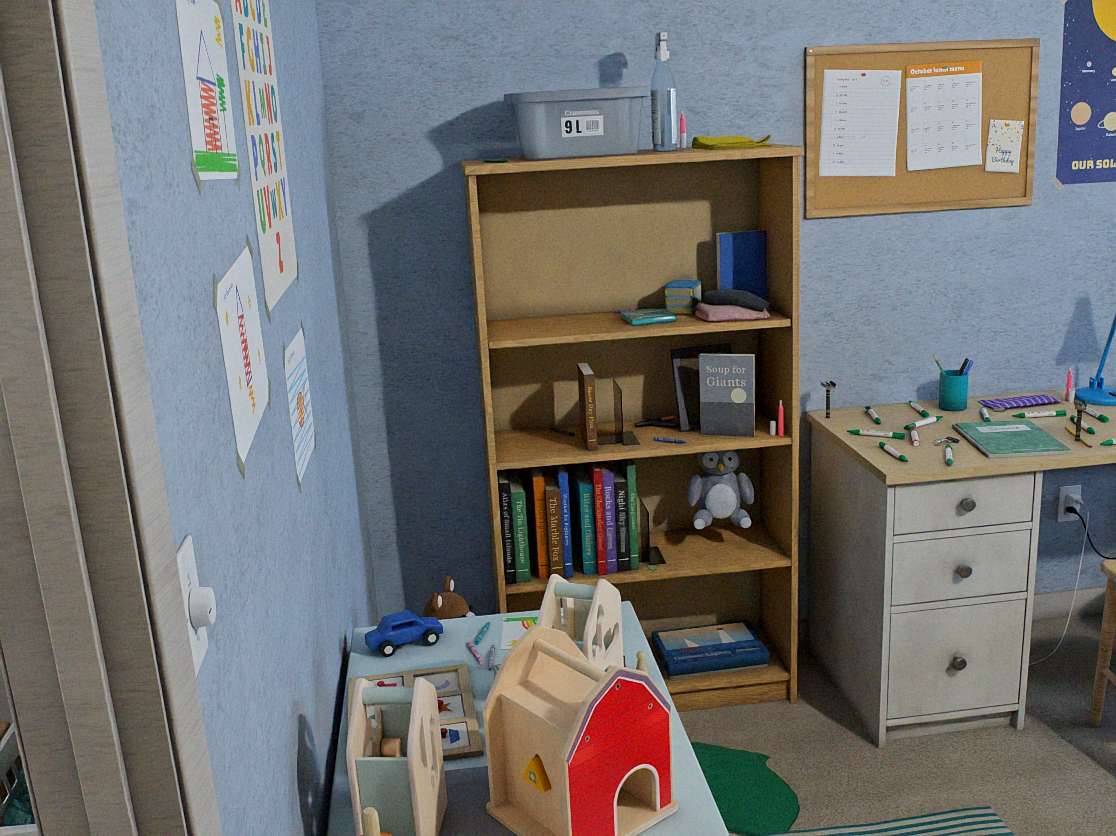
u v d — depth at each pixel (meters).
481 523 3.162
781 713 3.023
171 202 1.059
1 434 0.813
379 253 2.933
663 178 2.944
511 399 3.053
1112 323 3.048
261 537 1.404
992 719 2.889
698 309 2.977
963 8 2.940
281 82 1.972
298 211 2.080
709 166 2.949
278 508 1.559
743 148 2.703
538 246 2.952
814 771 2.754
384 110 2.840
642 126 2.926
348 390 2.849
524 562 2.900
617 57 2.872
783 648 3.096
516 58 2.844
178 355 1.040
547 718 1.540
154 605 0.867
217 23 1.371
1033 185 3.091
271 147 1.776
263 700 1.320
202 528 1.080
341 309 2.836
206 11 1.305
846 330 3.138
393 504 3.117
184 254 1.098
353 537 2.650
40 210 0.776
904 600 2.732
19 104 0.756
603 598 1.822
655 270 3.006
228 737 1.113
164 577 0.884
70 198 0.776
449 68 2.831
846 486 2.923
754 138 2.967
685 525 3.210
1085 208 3.126
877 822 2.535
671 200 2.961
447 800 1.683
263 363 1.529
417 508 3.129
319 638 1.877
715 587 3.273
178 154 1.105
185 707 0.914
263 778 1.275
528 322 2.927
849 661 3.005
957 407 3.082
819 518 3.163
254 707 1.261
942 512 2.681
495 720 1.620
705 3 2.862
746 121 2.953
